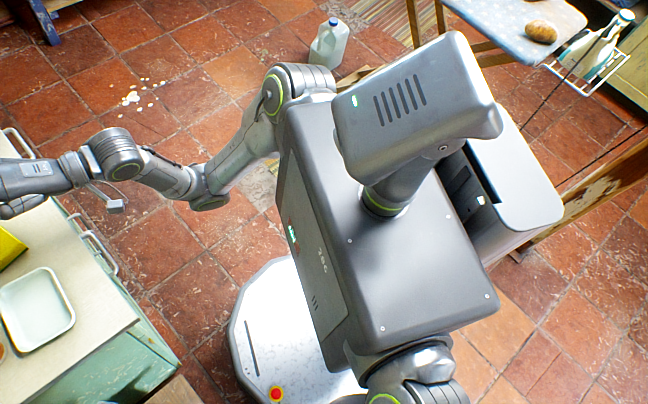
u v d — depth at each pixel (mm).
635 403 1736
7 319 742
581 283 1956
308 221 608
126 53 2208
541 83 2538
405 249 525
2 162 653
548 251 2010
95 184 1851
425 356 499
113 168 705
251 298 1457
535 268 1959
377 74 398
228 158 902
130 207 1824
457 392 514
